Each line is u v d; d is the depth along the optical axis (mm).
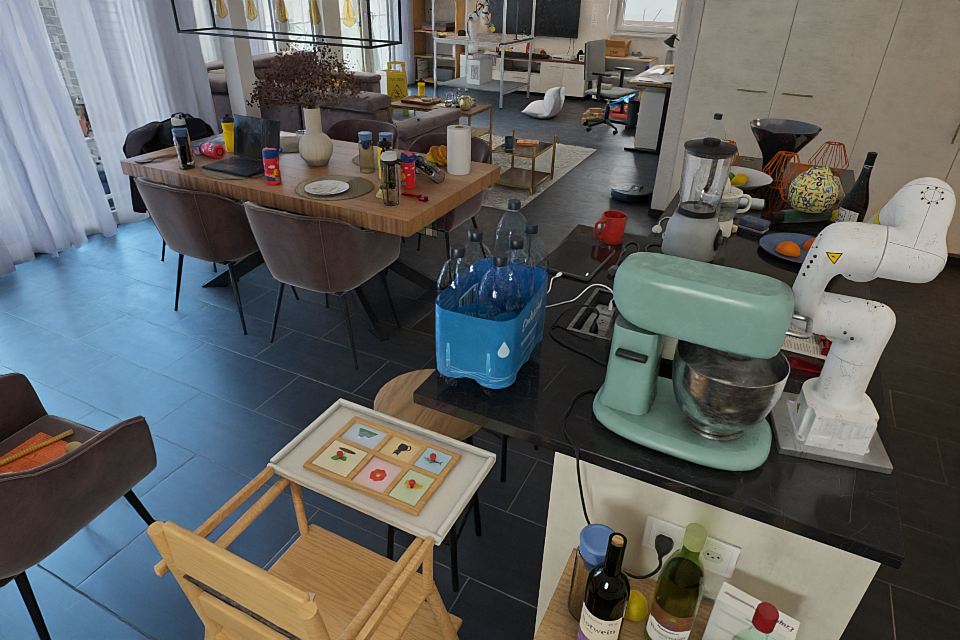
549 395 1327
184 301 3514
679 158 4554
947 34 3560
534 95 9251
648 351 1149
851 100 3912
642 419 1206
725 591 1083
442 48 9977
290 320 3347
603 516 1257
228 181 3020
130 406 2683
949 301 3663
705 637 1124
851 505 1067
